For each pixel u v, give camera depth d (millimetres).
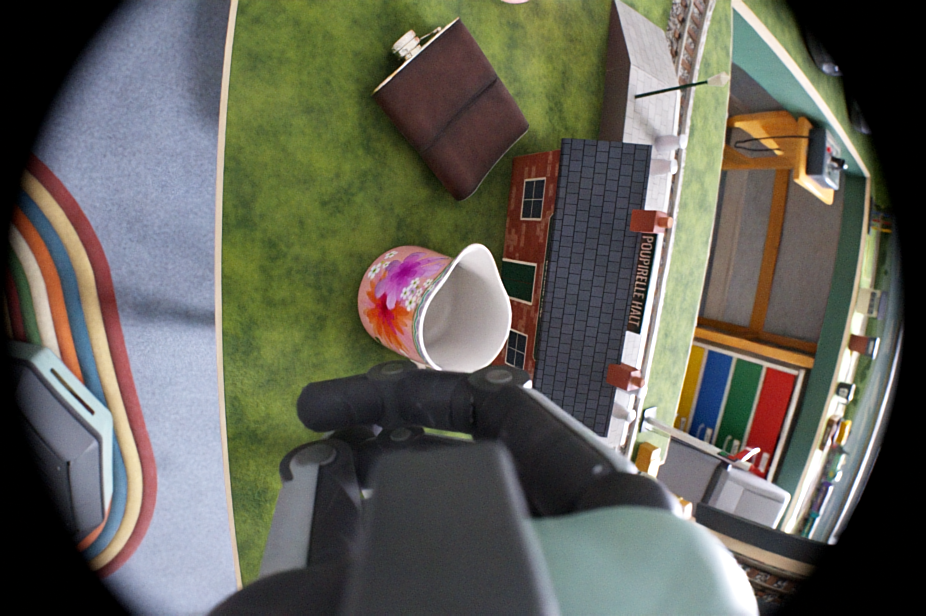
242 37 223
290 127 249
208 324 983
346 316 295
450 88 277
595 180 284
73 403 722
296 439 294
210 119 891
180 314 944
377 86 272
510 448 84
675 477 1524
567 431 78
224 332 254
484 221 342
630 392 428
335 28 249
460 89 281
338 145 268
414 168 299
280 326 272
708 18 455
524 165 331
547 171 308
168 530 1011
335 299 288
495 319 273
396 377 114
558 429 79
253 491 283
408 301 239
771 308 1977
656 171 386
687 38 437
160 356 935
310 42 244
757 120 984
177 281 926
